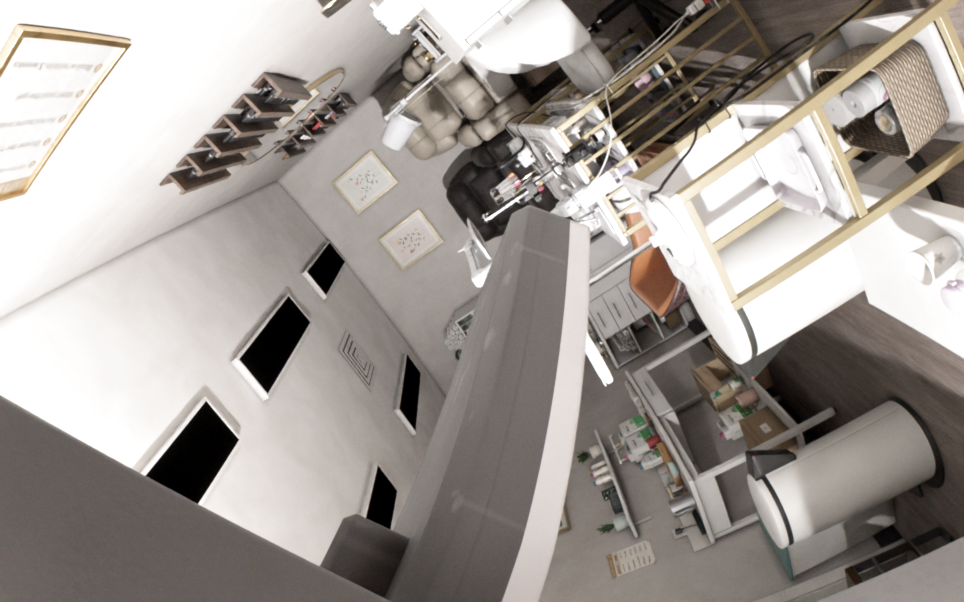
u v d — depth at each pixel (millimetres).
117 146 1395
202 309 3061
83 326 2373
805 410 1785
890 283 533
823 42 503
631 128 1142
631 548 2490
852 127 522
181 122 1587
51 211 1477
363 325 4718
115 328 2502
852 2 470
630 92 2026
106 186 1638
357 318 4703
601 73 1280
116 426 2196
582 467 3394
